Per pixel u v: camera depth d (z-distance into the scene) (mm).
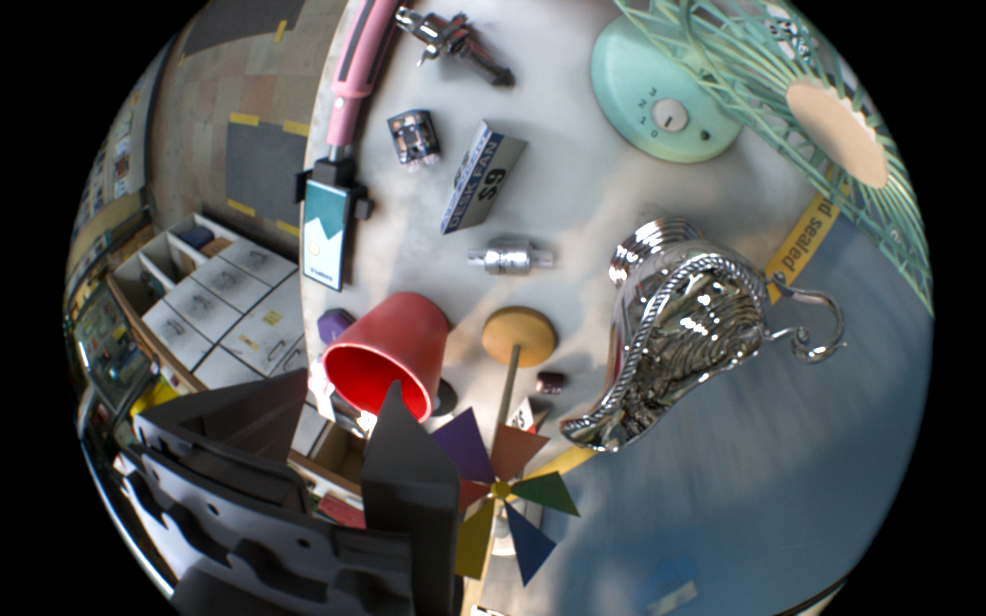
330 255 254
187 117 797
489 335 283
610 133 168
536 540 142
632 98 133
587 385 323
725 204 175
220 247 1193
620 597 170
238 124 885
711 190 172
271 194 1142
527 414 343
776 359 157
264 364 874
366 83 151
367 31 116
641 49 110
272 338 959
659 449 245
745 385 180
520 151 186
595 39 126
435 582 54
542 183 201
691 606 107
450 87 164
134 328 635
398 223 241
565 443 409
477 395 369
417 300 273
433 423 437
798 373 132
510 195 211
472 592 452
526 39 135
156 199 1229
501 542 371
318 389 335
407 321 240
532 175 199
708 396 216
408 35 138
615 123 155
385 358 305
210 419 52
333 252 251
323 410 510
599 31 121
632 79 125
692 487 183
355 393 266
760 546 95
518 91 161
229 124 879
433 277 270
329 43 671
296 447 746
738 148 145
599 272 237
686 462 205
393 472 53
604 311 259
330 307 322
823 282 125
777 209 160
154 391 922
